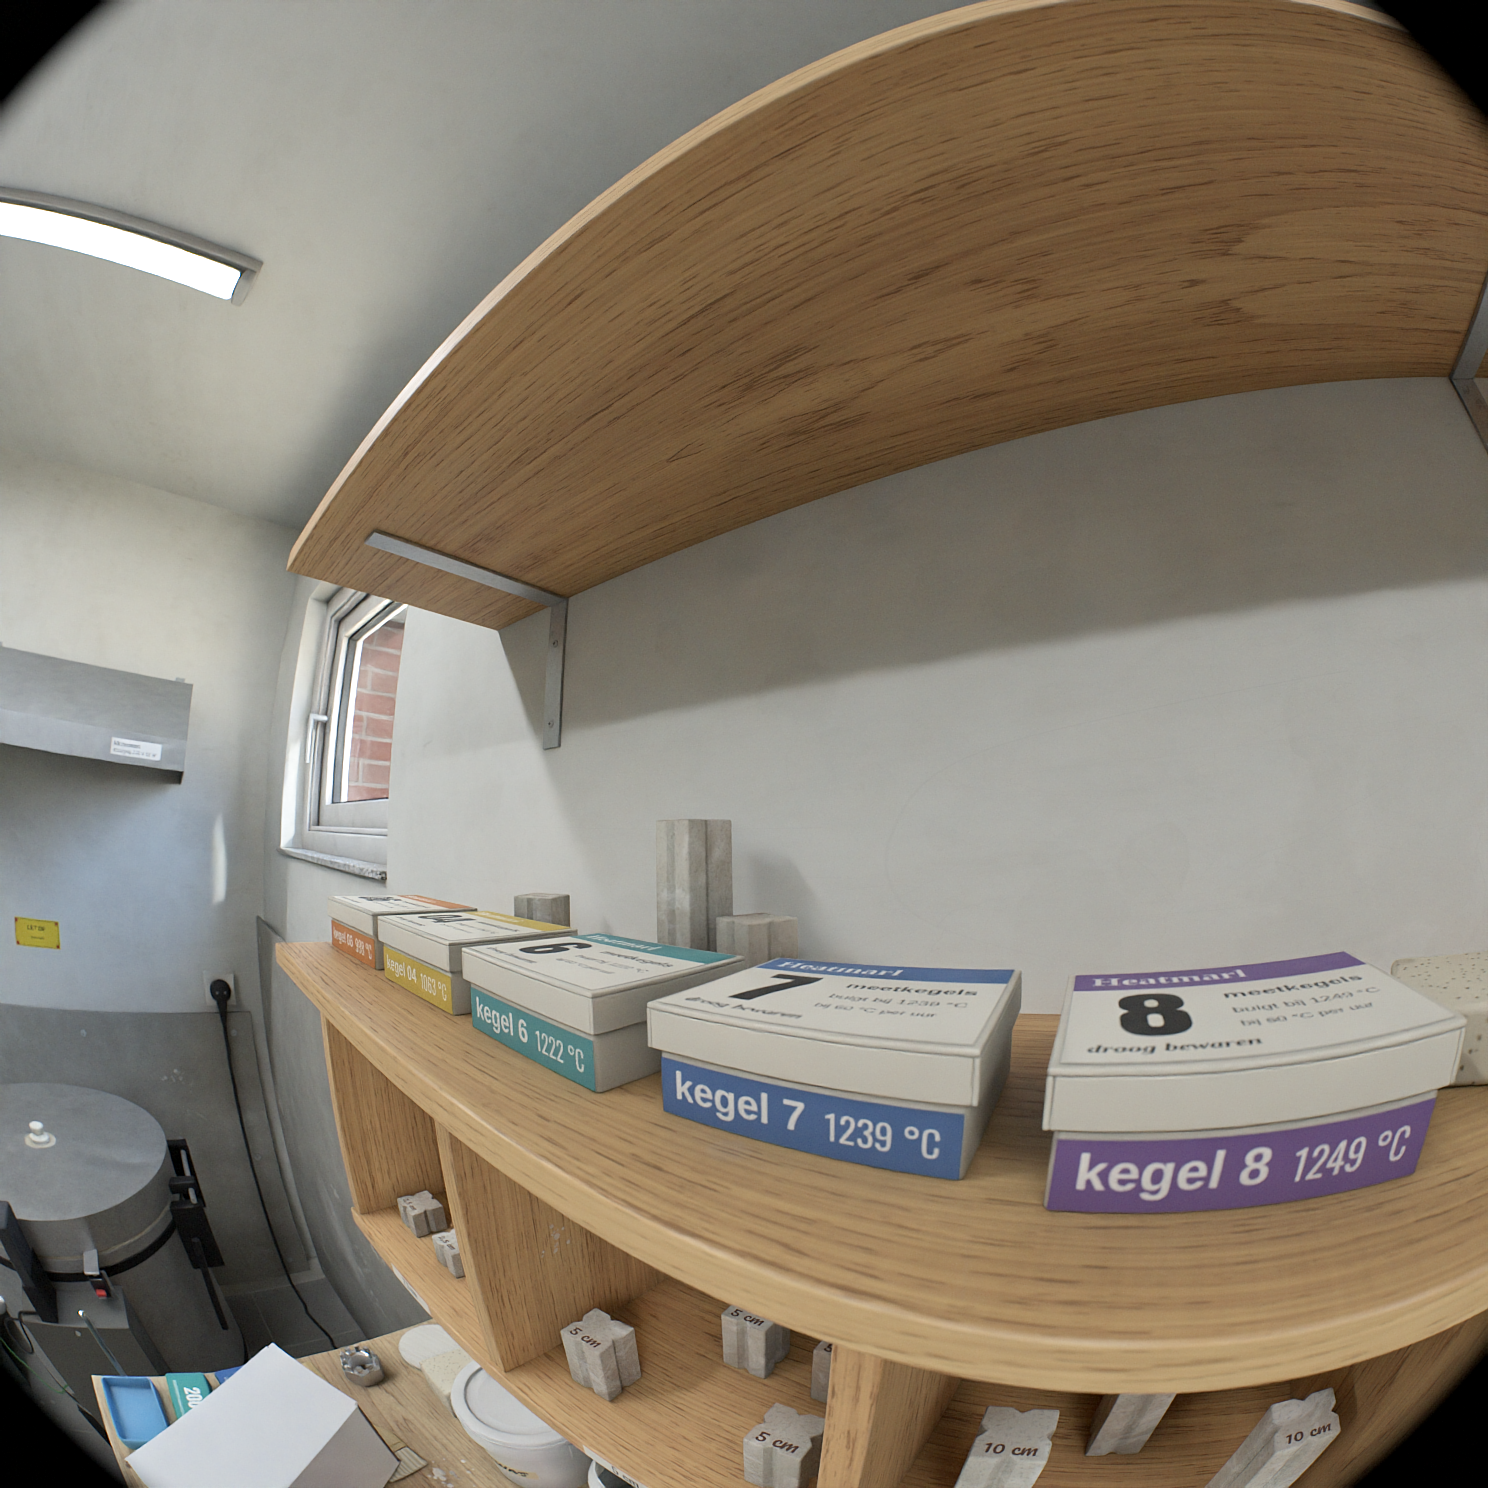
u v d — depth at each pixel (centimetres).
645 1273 28.9
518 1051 20.4
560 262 16.6
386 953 29.5
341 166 44.1
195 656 115.5
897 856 28.5
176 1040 91.9
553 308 18.8
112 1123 51.9
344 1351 30.8
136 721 73.9
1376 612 15.3
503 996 21.0
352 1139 33.0
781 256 16.9
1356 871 15.1
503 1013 21.3
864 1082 12.6
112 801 91.9
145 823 99.5
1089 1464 8.2
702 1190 11.5
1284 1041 7.4
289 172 40.9
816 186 13.8
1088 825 23.2
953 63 8.4
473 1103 15.4
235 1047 105.8
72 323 40.9
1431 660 13.3
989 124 10.3
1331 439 16.4
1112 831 22.5
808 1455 11.8
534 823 46.7
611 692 42.9
